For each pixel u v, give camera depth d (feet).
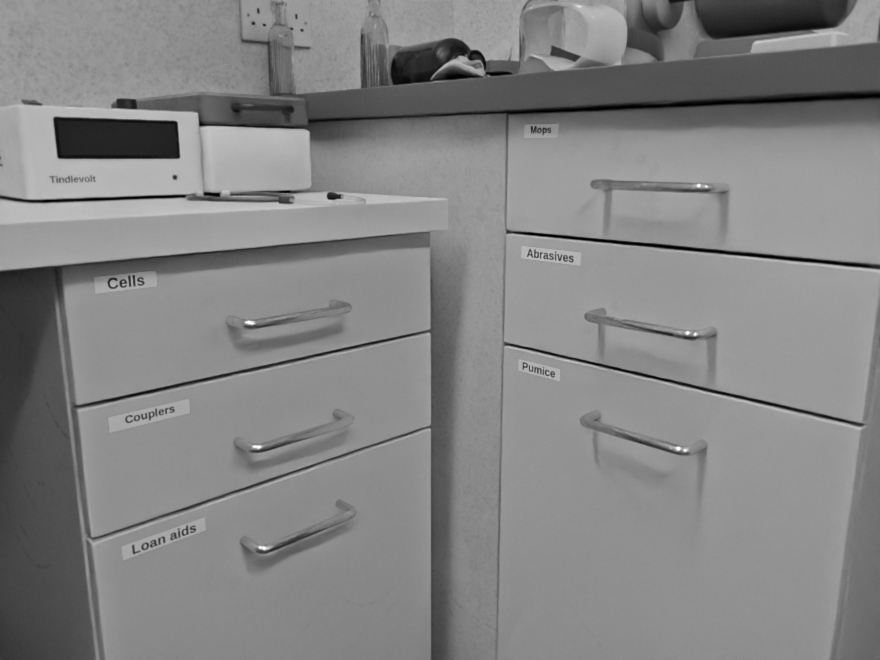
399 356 3.096
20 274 2.376
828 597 2.337
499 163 3.014
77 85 3.828
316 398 2.830
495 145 3.014
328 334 2.821
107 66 3.914
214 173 3.063
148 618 2.488
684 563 2.682
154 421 2.390
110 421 2.291
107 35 3.890
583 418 2.756
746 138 2.294
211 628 2.668
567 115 2.733
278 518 2.796
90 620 2.428
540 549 3.164
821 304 2.216
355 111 3.441
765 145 2.257
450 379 3.414
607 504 2.881
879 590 2.655
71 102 3.821
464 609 3.596
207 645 2.667
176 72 4.172
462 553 3.543
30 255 1.989
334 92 3.526
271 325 2.493
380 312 2.984
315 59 4.779
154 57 4.075
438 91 3.057
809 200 2.194
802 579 2.386
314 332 2.774
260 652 2.838
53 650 2.814
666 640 2.788
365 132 3.560
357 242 2.847
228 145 3.086
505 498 3.262
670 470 2.663
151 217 2.200
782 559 2.423
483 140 3.054
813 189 2.181
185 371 2.439
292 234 2.547
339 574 3.057
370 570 3.178
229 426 2.586
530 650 3.300
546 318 2.948
